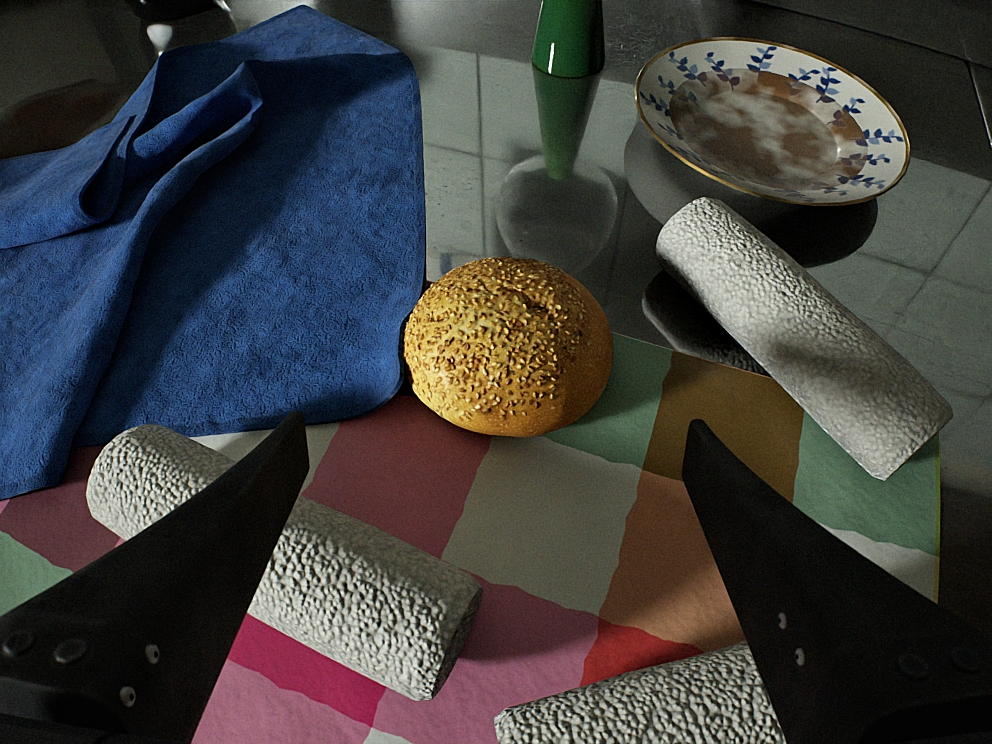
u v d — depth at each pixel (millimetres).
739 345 256
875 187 284
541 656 189
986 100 368
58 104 366
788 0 414
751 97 345
